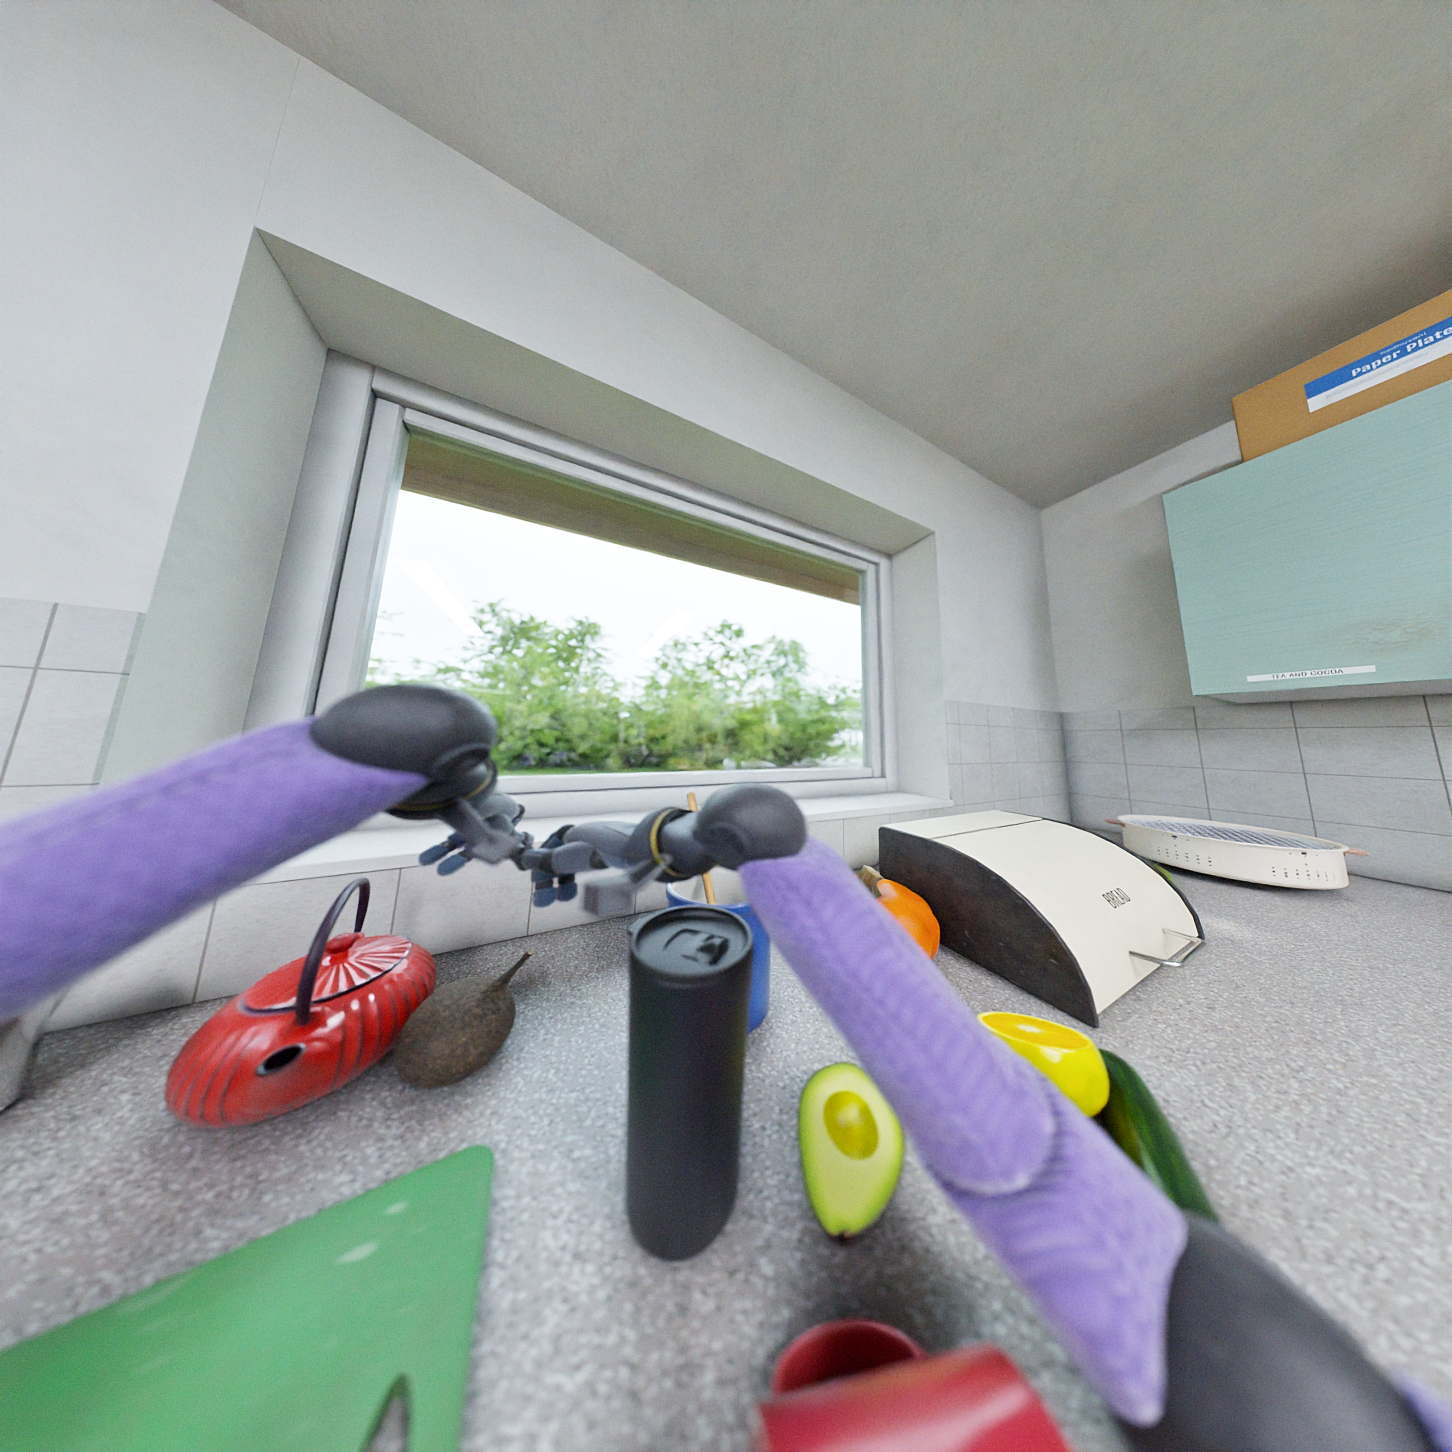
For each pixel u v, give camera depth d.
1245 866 0.685
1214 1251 0.128
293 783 0.131
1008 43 0.464
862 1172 0.205
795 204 0.607
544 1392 0.147
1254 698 0.840
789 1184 0.218
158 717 0.390
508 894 0.477
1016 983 0.401
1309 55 0.468
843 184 0.584
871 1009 0.155
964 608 1.072
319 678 0.548
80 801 0.111
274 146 0.458
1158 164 0.558
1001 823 0.626
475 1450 0.135
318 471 0.558
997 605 1.162
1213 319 0.759
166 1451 0.130
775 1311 0.170
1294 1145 0.245
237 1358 0.150
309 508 0.549
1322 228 0.623
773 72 0.488
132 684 0.364
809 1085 0.254
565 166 0.571
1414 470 0.615
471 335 0.558
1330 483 0.683
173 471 0.389
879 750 1.081
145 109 0.410
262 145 0.453
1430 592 0.595
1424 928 0.551
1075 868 0.492
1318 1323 0.113
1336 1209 0.211
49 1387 0.142
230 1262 0.176
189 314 0.408
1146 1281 0.118
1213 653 0.790
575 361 0.608
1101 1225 0.122
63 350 0.365
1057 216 0.615
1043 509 1.380
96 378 0.372
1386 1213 0.210
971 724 1.008
